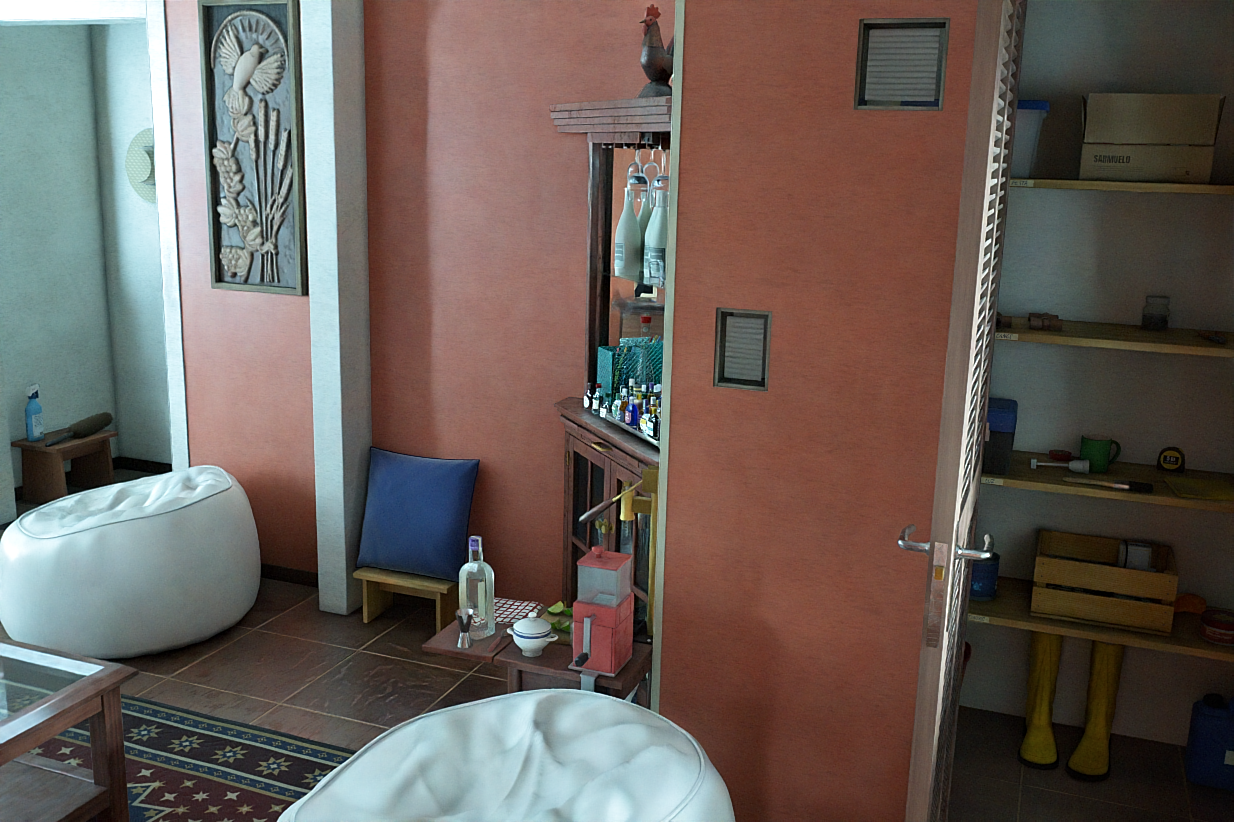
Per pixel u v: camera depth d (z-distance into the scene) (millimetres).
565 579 3993
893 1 2402
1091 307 3346
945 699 2213
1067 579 3210
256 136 4224
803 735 2793
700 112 2591
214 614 3974
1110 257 3303
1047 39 3253
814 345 2600
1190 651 3089
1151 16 3151
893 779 2733
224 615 4023
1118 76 3207
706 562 2797
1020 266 3394
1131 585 3153
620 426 3513
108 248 5873
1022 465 3320
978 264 1774
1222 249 3198
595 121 3390
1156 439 3352
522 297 3990
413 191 4062
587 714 2432
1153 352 3311
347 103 3964
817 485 2661
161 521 3819
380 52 4004
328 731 3442
